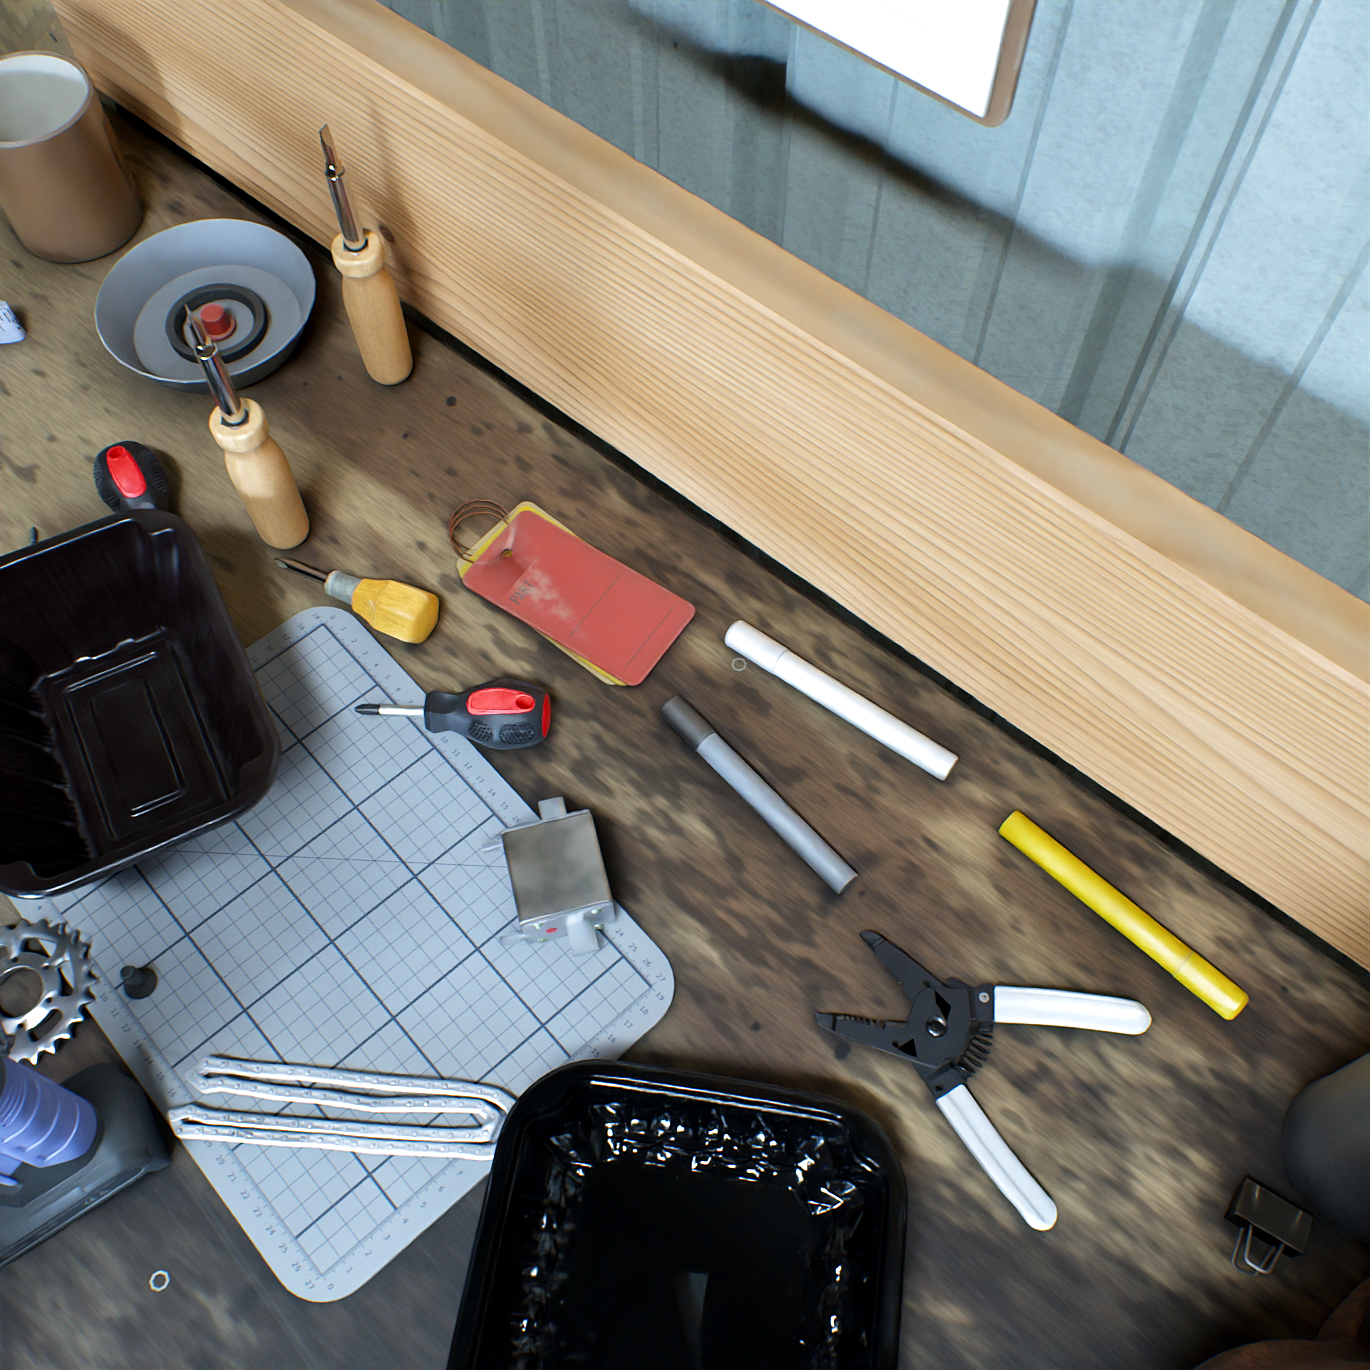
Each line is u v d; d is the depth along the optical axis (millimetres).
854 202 748
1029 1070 658
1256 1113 649
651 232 648
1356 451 639
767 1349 602
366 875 699
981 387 606
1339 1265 619
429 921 688
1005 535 622
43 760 715
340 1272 613
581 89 833
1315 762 588
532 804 720
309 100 768
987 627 684
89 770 723
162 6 807
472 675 756
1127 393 728
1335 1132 589
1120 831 715
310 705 743
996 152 658
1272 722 588
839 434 653
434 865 702
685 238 646
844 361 614
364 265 757
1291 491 682
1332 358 613
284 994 671
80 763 724
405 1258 619
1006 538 623
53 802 702
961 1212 629
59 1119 561
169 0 796
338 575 765
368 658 757
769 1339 604
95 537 719
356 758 729
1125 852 709
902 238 740
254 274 885
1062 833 714
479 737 716
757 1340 604
